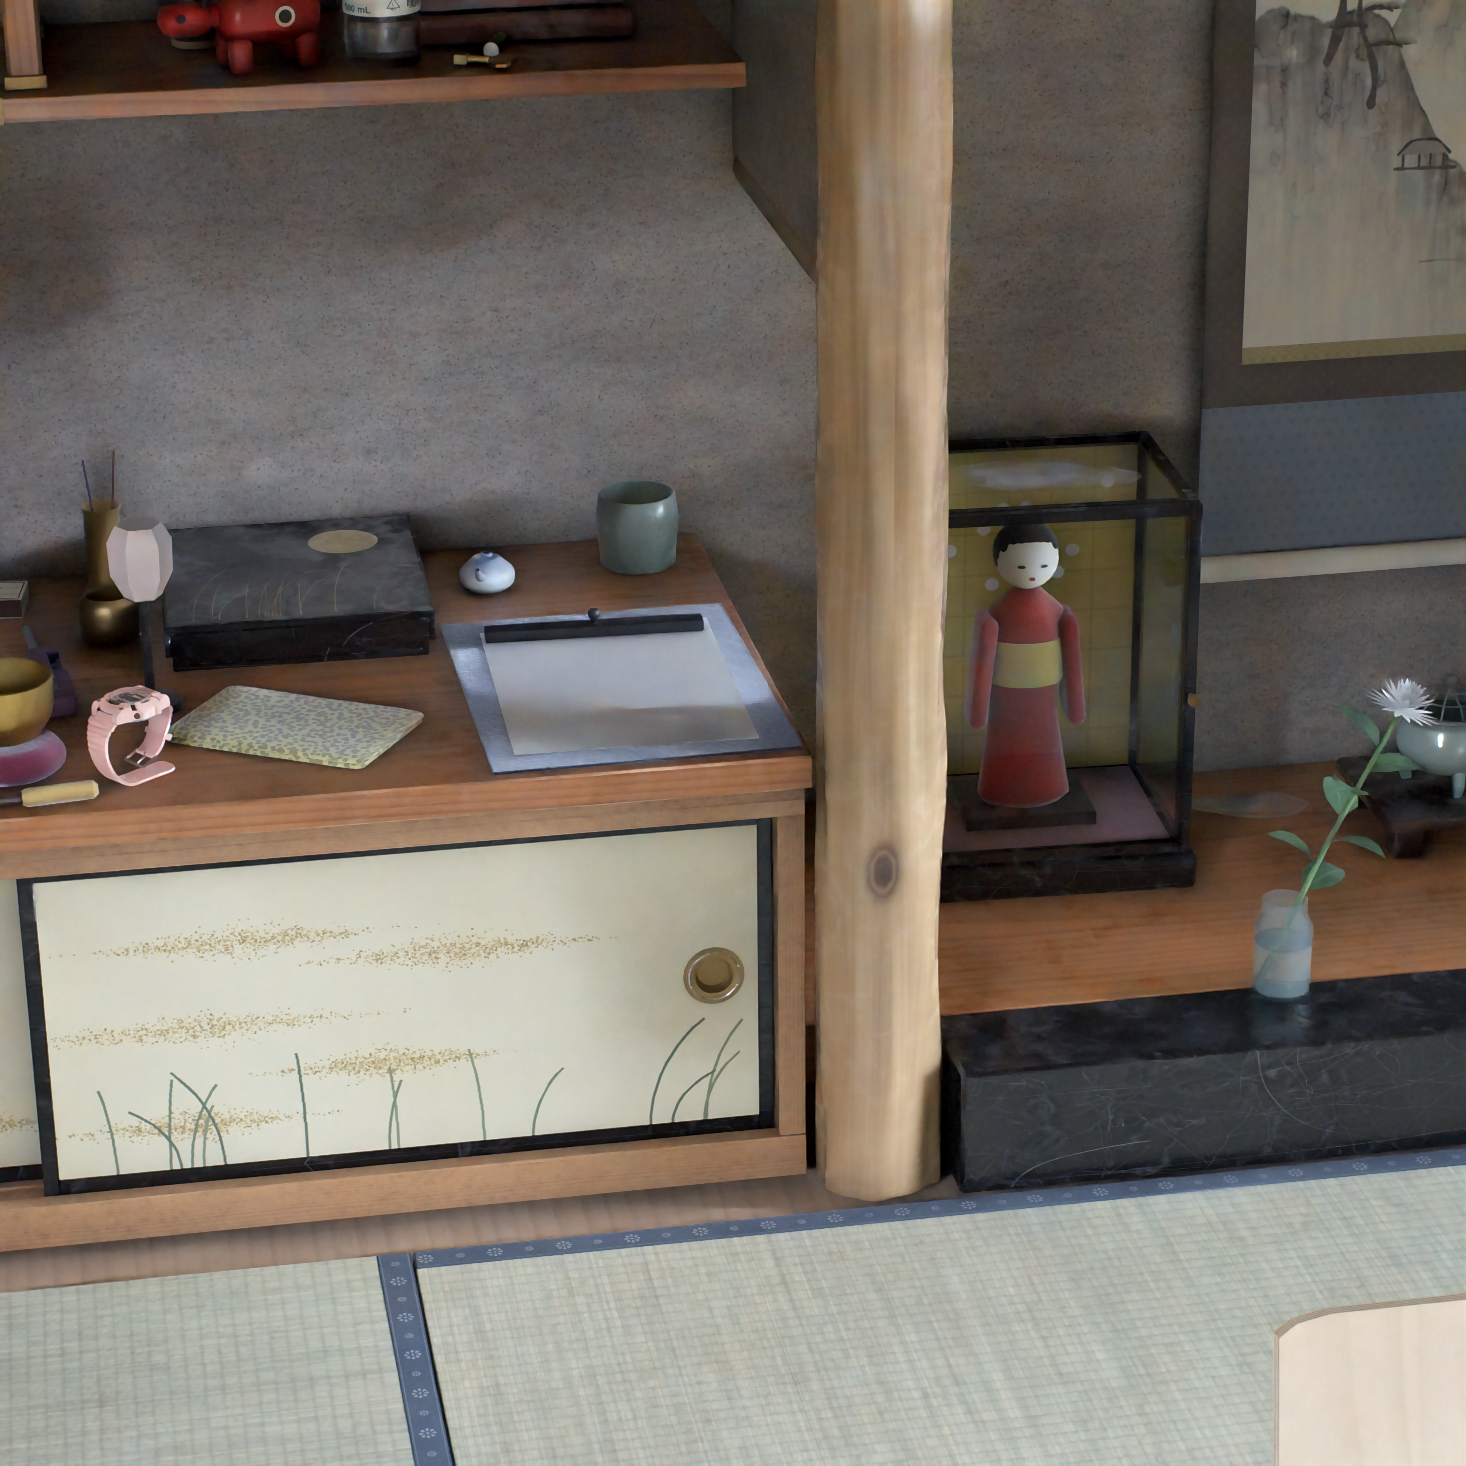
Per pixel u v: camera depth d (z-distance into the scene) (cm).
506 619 351.7
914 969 327.3
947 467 315.4
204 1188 330.1
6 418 357.6
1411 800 374.9
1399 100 368.3
